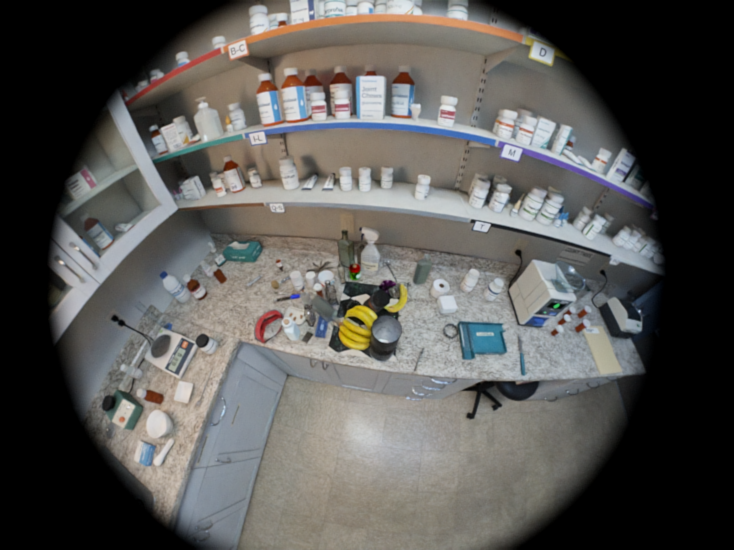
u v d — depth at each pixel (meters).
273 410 1.239
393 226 0.967
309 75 0.458
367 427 1.297
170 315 0.885
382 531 0.810
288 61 0.464
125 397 0.512
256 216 1.053
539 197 0.532
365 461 1.137
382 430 1.279
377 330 0.736
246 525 0.784
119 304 0.636
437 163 0.688
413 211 0.622
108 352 0.569
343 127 0.455
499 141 0.393
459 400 1.381
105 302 0.564
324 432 1.274
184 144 0.603
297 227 1.075
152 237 0.787
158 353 0.663
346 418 1.343
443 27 0.237
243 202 0.701
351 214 0.955
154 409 0.566
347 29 0.287
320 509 0.913
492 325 0.813
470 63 0.391
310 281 0.939
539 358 0.700
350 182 0.687
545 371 0.658
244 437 0.894
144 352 0.730
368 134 0.653
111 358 0.581
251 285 1.016
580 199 0.590
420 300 0.936
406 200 0.658
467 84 0.444
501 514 0.772
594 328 0.746
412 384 1.000
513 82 0.391
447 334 0.794
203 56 0.296
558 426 1.092
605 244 0.544
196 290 0.897
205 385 0.663
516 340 0.770
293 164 0.683
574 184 0.558
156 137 0.546
